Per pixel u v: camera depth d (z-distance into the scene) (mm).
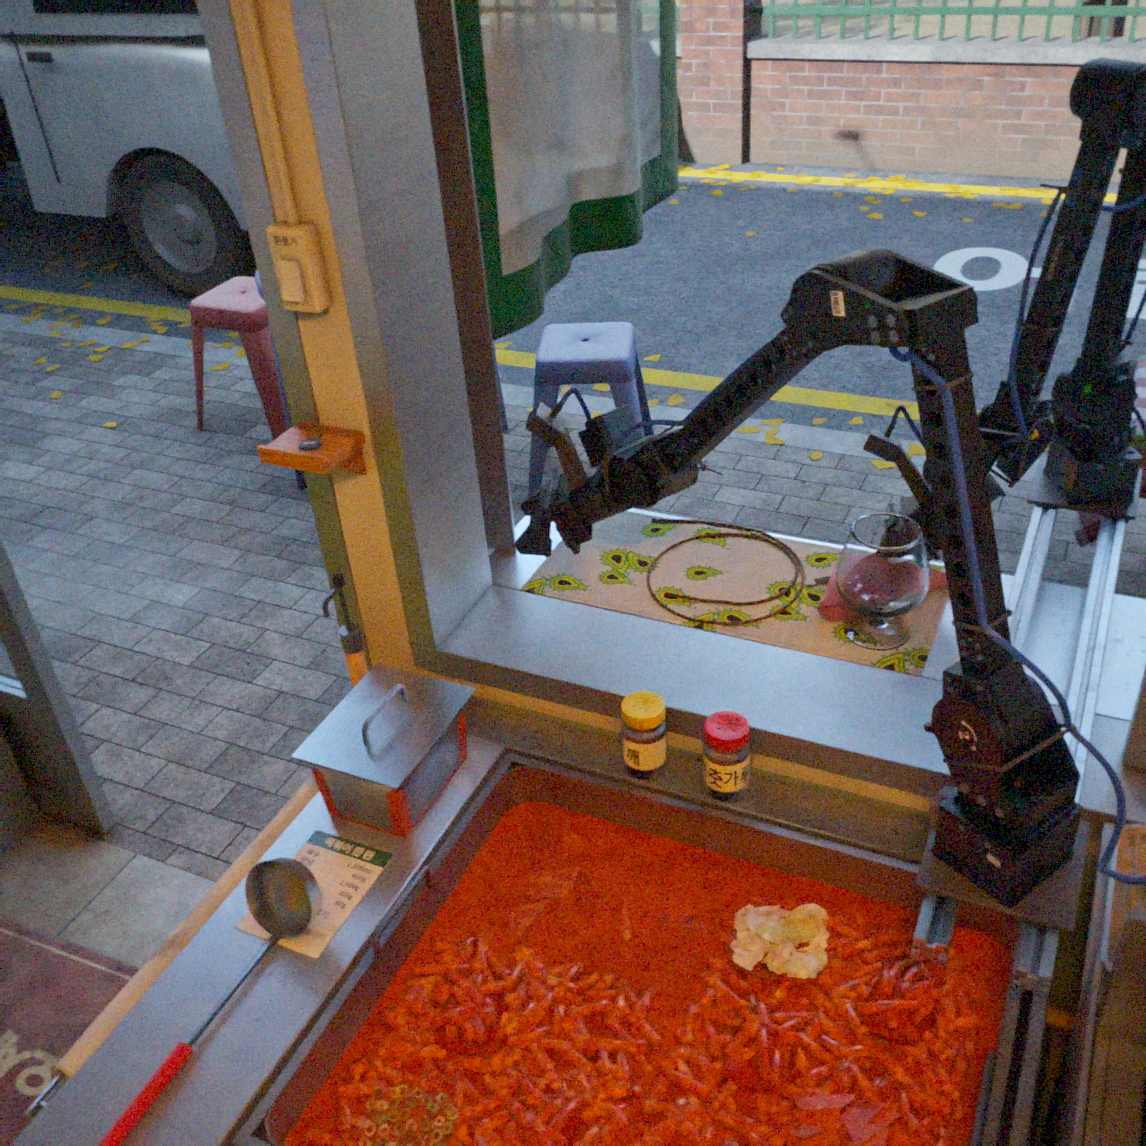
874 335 935
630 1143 1065
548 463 3778
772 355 1090
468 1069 1134
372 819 1322
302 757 1291
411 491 1364
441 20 1279
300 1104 1103
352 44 1116
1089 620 1401
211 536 3540
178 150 4788
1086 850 1227
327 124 1136
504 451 1572
